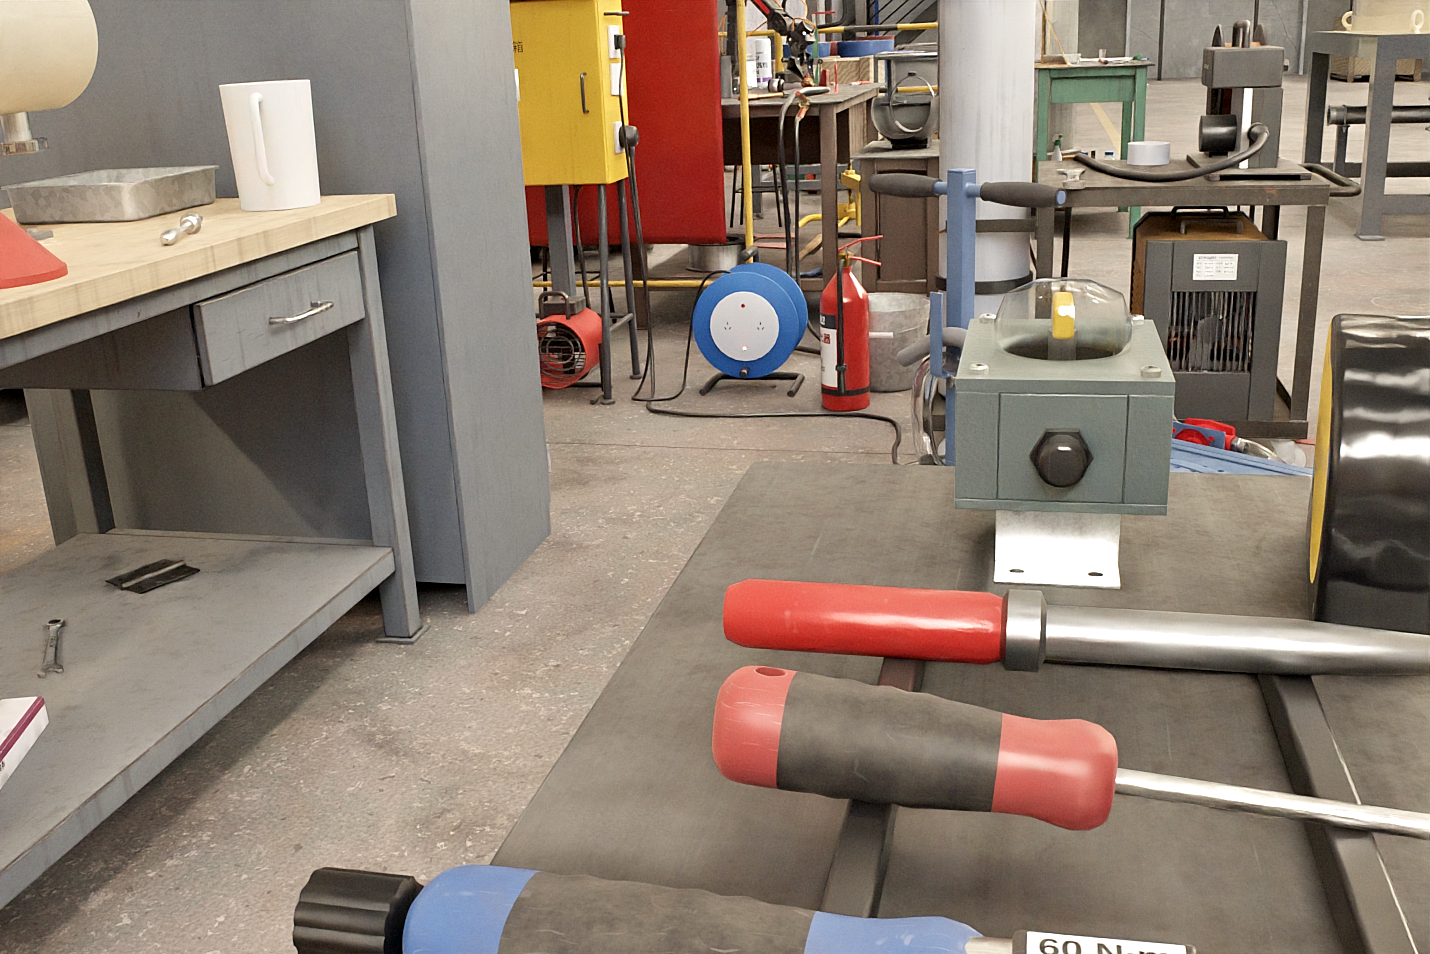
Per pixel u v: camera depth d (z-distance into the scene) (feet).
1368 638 1.319
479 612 8.295
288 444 8.192
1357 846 1.071
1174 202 9.465
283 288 6.492
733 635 1.456
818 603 1.429
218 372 5.990
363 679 7.479
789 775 1.140
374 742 6.792
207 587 7.290
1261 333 9.625
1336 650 1.319
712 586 1.761
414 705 7.158
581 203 14.747
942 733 1.118
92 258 5.495
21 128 6.304
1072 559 1.762
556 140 12.363
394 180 7.504
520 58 12.198
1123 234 21.468
